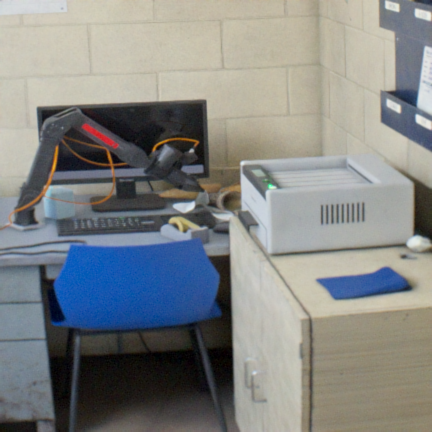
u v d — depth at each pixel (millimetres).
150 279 3162
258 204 2925
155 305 3187
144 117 3735
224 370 3861
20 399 3274
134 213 3654
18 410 3277
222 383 3744
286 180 3036
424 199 2969
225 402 3582
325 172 3112
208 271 3201
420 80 2948
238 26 3950
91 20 3890
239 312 3134
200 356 3649
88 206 3752
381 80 3303
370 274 2629
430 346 2418
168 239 3352
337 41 3754
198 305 3224
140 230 3427
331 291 2525
